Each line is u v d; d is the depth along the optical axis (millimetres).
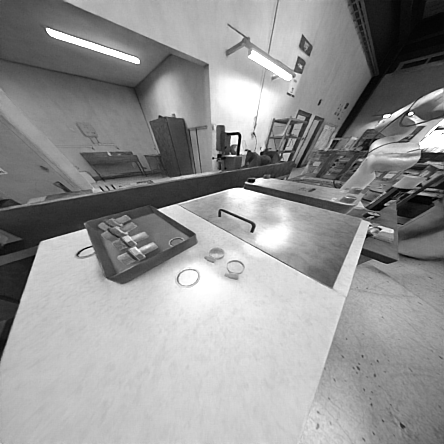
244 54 1842
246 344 132
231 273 198
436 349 683
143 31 1214
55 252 249
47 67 2476
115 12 1075
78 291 182
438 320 796
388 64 4642
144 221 344
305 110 3596
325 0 2083
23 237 356
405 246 1222
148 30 1227
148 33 1237
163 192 541
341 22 2536
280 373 116
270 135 3213
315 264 216
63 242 274
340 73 3548
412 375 607
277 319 151
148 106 3414
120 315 156
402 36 3979
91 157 3374
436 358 655
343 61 3311
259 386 109
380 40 3771
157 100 3028
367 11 2778
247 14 1598
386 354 668
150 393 107
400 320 797
